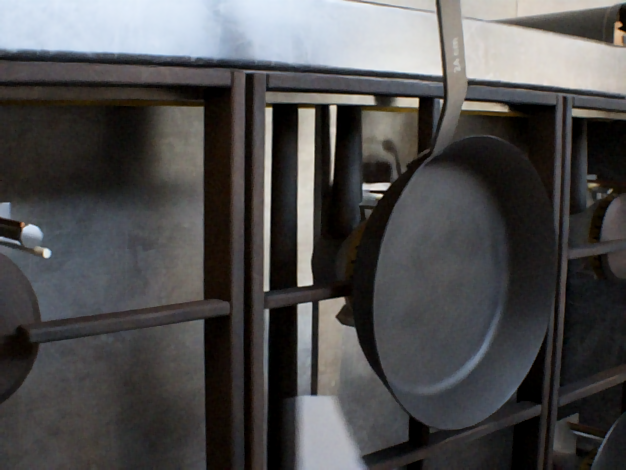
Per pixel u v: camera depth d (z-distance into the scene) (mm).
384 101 756
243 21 632
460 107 661
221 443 649
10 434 802
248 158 629
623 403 1059
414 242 739
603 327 1296
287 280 784
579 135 1076
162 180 888
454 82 636
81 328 549
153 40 585
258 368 648
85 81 534
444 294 772
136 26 575
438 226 757
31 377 812
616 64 978
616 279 1045
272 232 782
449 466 1245
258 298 641
